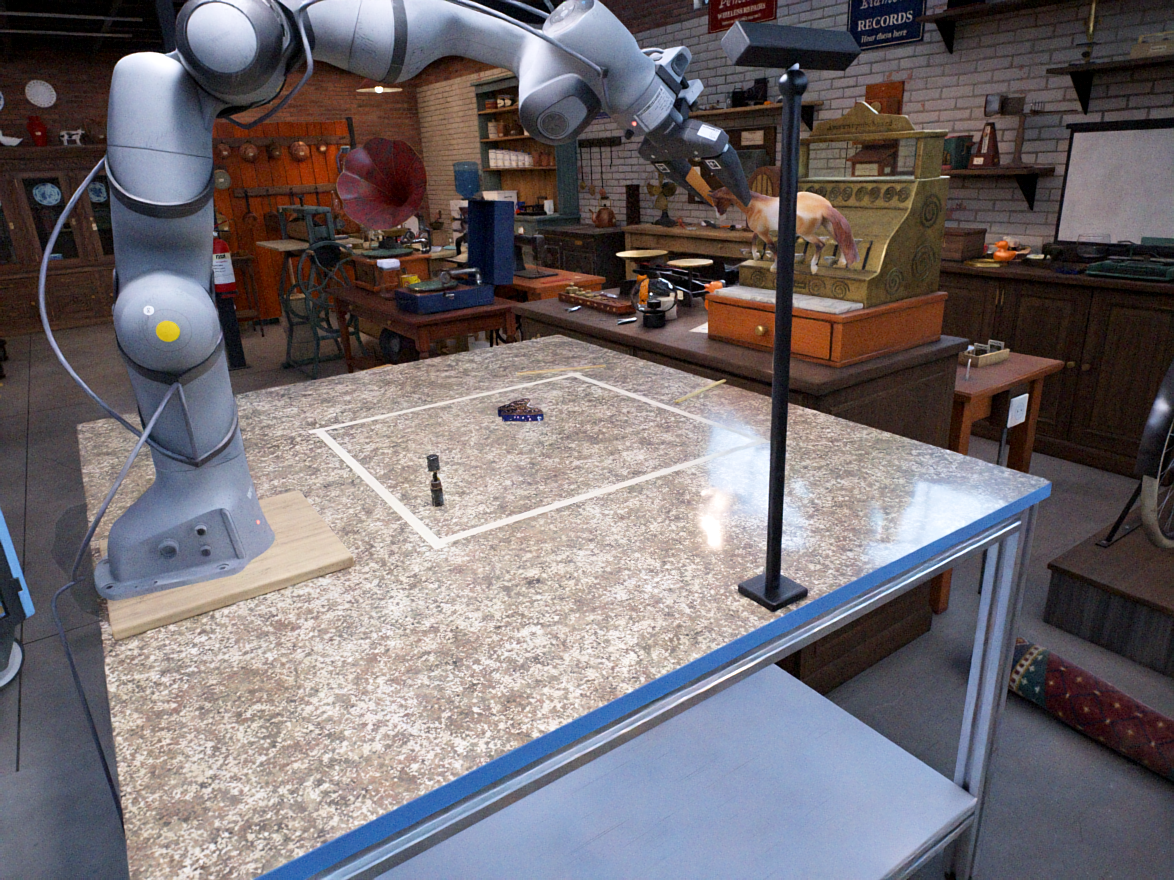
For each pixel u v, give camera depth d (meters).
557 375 1.923
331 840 0.622
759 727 1.584
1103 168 3.420
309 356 5.830
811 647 1.948
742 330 1.974
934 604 2.335
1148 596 2.030
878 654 2.125
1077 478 3.219
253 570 1.016
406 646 0.867
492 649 0.854
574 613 0.915
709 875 1.265
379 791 0.667
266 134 6.687
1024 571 1.255
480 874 1.286
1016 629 1.296
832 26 4.481
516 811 1.407
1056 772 1.738
